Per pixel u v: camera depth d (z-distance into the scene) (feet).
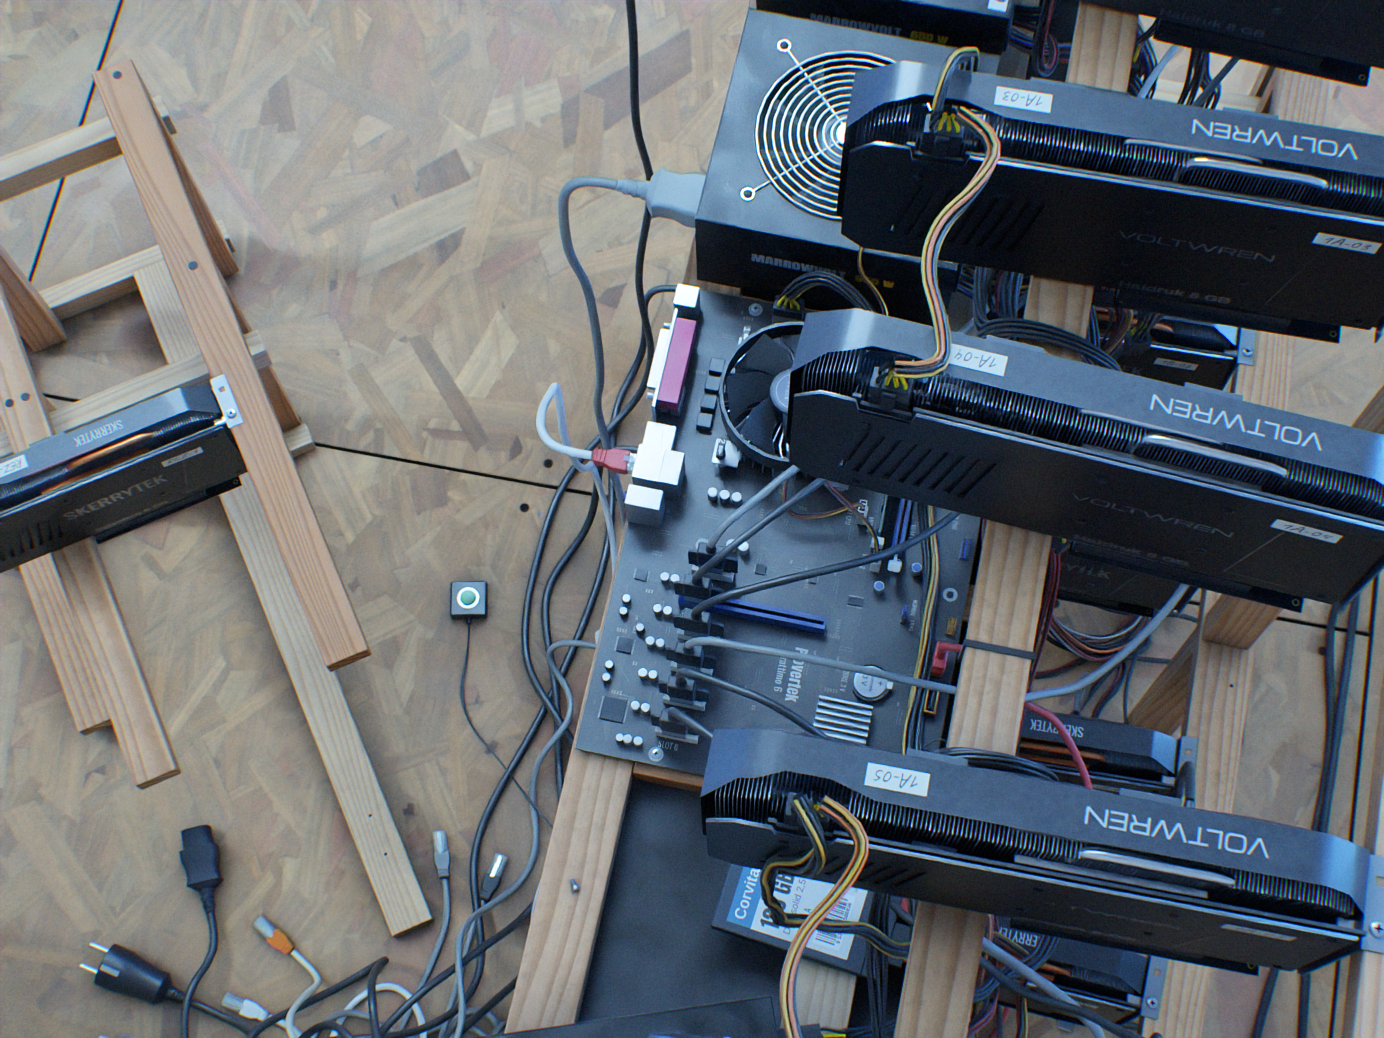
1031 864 2.903
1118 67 3.683
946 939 3.207
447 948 5.727
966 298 4.389
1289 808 5.803
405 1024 5.651
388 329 6.319
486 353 6.288
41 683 5.988
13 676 5.997
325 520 6.129
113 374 6.290
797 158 4.177
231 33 6.659
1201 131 3.180
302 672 5.879
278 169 6.500
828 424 3.206
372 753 5.904
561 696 5.946
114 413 4.902
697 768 4.054
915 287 4.211
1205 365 4.973
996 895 3.041
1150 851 2.833
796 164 4.217
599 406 5.379
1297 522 3.072
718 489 4.236
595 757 4.092
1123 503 3.185
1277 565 3.255
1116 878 2.895
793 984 2.779
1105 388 3.049
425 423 6.220
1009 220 3.379
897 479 3.348
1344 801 5.806
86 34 6.669
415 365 6.280
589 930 3.986
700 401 4.297
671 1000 4.007
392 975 5.706
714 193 4.164
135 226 6.447
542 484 6.161
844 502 4.059
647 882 4.080
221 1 6.698
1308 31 3.617
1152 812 2.850
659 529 4.211
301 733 5.927
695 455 4.260
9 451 5.346
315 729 5.834
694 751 4.065
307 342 6.311
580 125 6.528
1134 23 3.711
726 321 4.353
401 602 6.045
